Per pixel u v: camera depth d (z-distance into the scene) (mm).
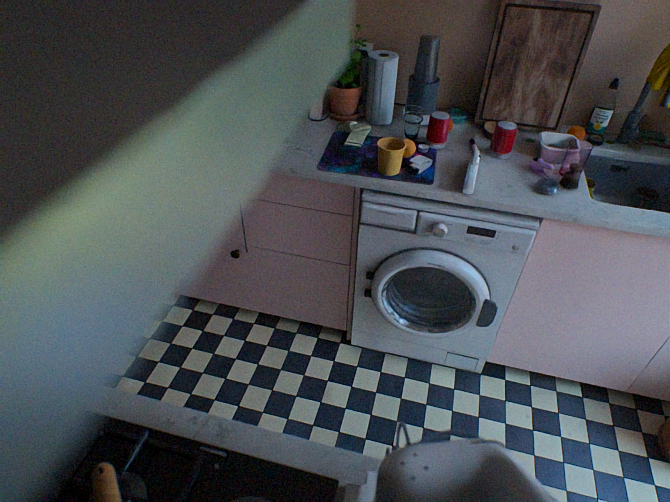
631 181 1861
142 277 109
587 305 1725
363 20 1883
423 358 2110
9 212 75
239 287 2170
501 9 1693
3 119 79
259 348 2166
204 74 123
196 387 2004
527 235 1536
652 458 1822
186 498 808
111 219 95
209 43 129
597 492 1719
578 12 1644
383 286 1810
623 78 1782
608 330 1777
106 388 104
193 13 128
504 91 1835
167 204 114
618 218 1470
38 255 78
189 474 838
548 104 1821
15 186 77
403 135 1851
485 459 572
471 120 1968
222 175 140
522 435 1878
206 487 822
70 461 850
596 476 1763
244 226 1908
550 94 1801
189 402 1950
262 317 2307
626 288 1634
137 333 111
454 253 1689
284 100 179
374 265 1815
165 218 114
